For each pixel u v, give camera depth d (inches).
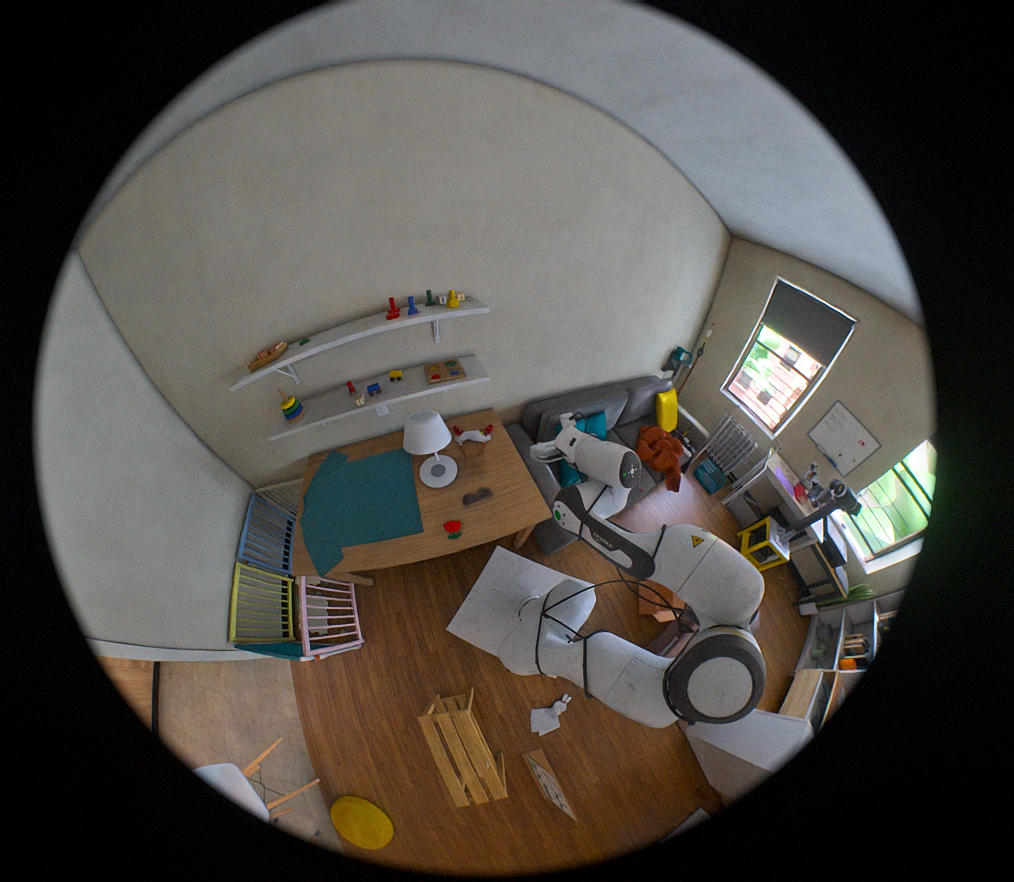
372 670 26.26
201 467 21.90
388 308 28.91
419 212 19.67
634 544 9.27
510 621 19.60
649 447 55.26
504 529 31.22
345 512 32.09
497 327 38.19
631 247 30.47
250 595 21.78
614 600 39.36
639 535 9.63
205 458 23.69
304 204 11.96
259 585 27.04
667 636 24.34
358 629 33.06
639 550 8.78
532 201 21.81
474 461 40.95
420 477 37.61
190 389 16.48
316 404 31.21
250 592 22.97
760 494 41.10
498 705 21.96
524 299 35.45
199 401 19.03
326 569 24.01
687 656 2.98
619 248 30.48
